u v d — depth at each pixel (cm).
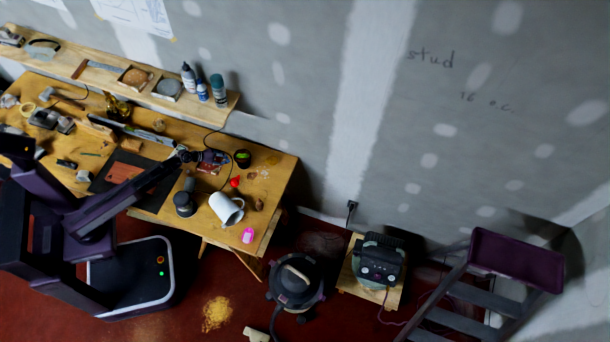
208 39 198.8
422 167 222.9
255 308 297.1
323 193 290.5
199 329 290.0
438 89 173.3
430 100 180.1
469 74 161.5
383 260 268.7
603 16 127.7
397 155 221.9
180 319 293.2
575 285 199.9
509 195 216.3
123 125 262.8
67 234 217.4
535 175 196.4
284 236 323.8
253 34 185.2
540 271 191.7
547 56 143.8
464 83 166.0
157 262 287.4
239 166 250.4
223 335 288.1
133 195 213.8
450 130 191.3
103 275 282.9
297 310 271.3
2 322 292.4
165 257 289.2
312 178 277.8
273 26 176.9
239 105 236.2
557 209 211.9
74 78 227.4
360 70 180.0
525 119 170.3
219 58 207.7
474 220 248.8
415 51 161.4
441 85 171.0
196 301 299.3
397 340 273.6
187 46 208.9
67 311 295.6
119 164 252.2
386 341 287.0
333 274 309.4
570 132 167.8
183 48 211.4
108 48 235.9
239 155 245.5
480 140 189.8
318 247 319.6
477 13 139.6
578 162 179.9
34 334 288.3
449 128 190.5
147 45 220.3
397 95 184.6
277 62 194.7
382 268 269.2
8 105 274.8
